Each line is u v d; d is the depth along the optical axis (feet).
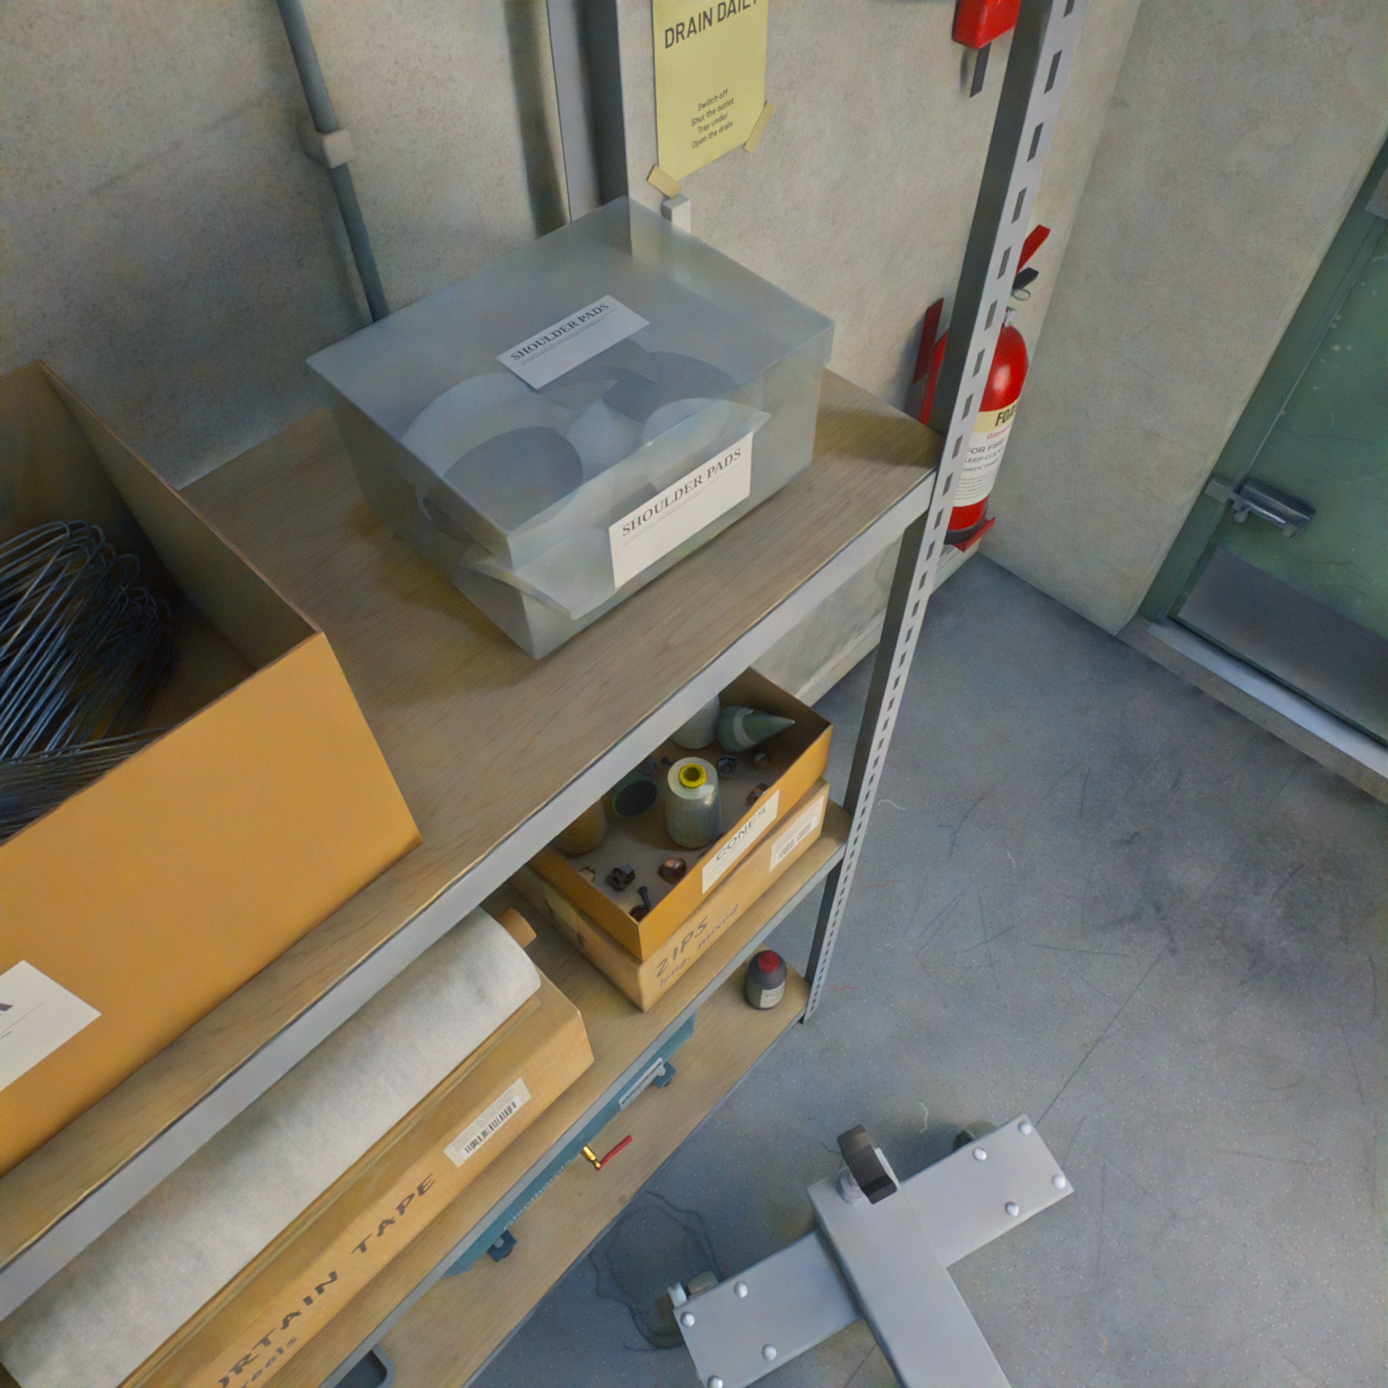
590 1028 3.845
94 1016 1.630
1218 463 6.659
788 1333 4.883
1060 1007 6.229
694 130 3.360
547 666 2.273
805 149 3.843
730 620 2.341
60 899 1.436
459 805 2.083
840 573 2.527
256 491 2.578
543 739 2.169
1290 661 7.303
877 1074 6.022
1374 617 6.656
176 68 2.173
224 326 2.574
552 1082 3.538
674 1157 5.585
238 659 2.281
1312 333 5.775
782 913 4.151
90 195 2.191
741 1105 5.933
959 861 6.769
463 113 2.722
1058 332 6.550
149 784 1.431
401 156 2.662
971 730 7.330
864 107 3.961
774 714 3.928
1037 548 7.795
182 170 2.296
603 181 3.014
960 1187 5.226
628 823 3.832
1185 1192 5.657
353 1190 3.037
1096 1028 6.158
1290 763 7.157
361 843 1.884
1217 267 5.619
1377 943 6.433
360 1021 2.898
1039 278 6.138
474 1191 3.540
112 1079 1.761
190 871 1.595
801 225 4.095
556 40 2.651
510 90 2.786
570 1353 5.268
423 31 2.517
